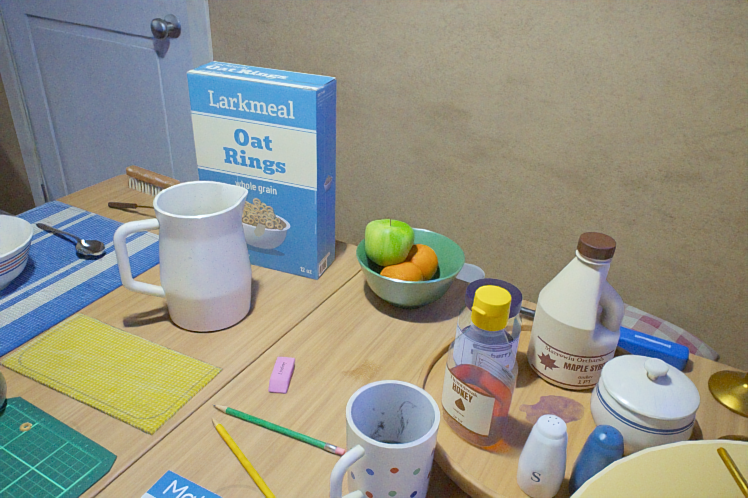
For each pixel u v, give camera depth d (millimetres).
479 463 601
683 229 1190
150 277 921
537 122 1246
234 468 622
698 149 1118
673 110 1111
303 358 773
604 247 636
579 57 1154
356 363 769
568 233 1313
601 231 1275
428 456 551
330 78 835
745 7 995
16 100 2115
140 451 636
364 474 553
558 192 1286
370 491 560
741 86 1043
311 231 893
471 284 685
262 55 1524
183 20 1607
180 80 1704
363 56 1383
